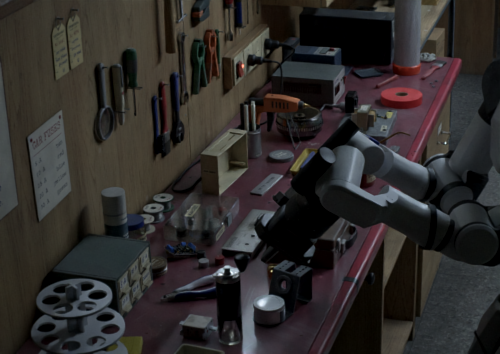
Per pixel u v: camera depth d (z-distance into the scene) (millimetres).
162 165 2861
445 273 4162
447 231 1933
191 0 2940
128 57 2554
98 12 2407
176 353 2130
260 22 3545
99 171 2497
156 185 2835
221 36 3200
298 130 3164
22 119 2132
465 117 5673
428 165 2447
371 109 3190
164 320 2291
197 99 3061
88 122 2417
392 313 3713
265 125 3308
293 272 2302
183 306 2342
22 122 2133
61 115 2283
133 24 2595
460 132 5483
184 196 2858
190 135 3037
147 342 2213
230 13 3255
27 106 2146
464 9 6168
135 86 2586
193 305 2345
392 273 3652
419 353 3660
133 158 2676
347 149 1948
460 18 6196
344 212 1901
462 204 1988
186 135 3007
